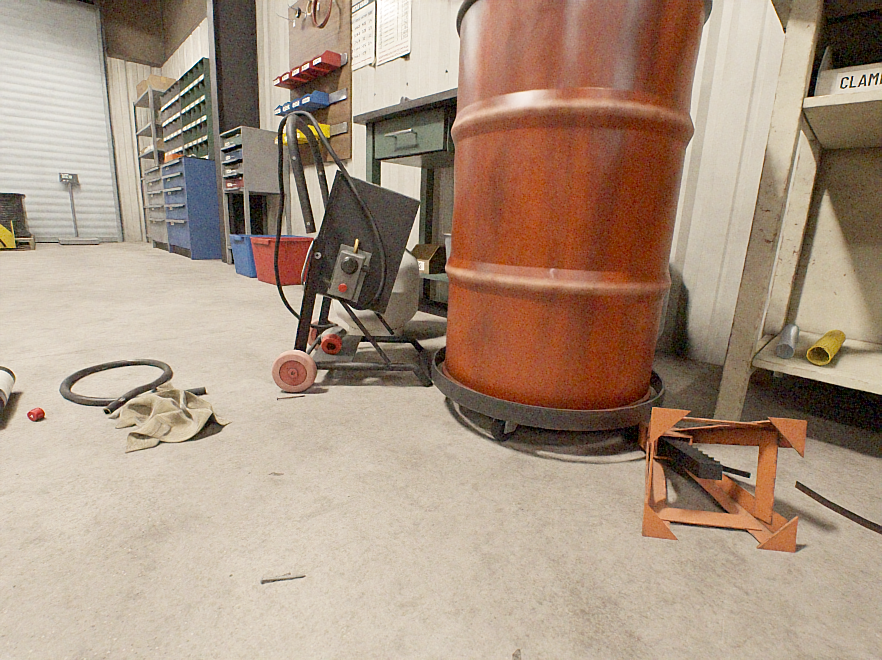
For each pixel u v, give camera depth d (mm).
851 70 716
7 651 375
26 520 543
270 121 3495
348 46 2545
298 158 908
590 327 717
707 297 1359
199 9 4749
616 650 411
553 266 700
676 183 728
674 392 1107
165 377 1027
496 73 691
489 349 788
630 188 670
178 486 635
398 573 496
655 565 521
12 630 395
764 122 1190
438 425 873
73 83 5249
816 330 1106
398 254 1015
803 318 1124
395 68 2297
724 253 1310
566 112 640
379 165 1894
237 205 3722
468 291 807
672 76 653
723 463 765
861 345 996
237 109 3566
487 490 663
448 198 2138
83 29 5217
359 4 2443
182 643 397
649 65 631
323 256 973
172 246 4494
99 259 3651
